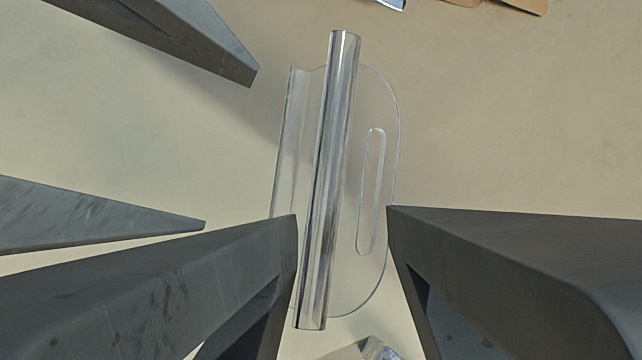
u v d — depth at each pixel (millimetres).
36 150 277
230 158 276
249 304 80
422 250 69
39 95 286
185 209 268
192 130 281
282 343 250
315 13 302
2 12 301
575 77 291
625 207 269
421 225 68
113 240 87
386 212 99
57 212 70
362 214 268
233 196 271
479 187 272
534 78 290
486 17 301
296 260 99
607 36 298
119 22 95
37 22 299
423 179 273
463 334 70
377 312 254
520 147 279
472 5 301
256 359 70
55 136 280
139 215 78
